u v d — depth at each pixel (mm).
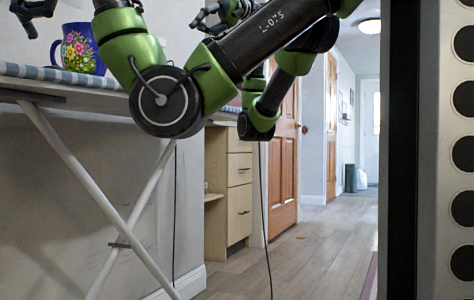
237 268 2430
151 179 1292
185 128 544
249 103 1251
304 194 5217
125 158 1495
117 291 1462
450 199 676
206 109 562
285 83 1091
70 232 1253
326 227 3704
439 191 674
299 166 3906
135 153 1550
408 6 772
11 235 1065
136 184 1558
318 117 5135
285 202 3519
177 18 1823
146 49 557
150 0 1629
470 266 679
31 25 723
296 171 3852
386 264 869
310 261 2588
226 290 2054
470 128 675
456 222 676
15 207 1075
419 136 728
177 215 1842
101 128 1375
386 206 870
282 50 1018
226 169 2539
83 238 1304
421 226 720
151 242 1655
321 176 5131
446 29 670
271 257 2678
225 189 2539
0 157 1033
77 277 1282
